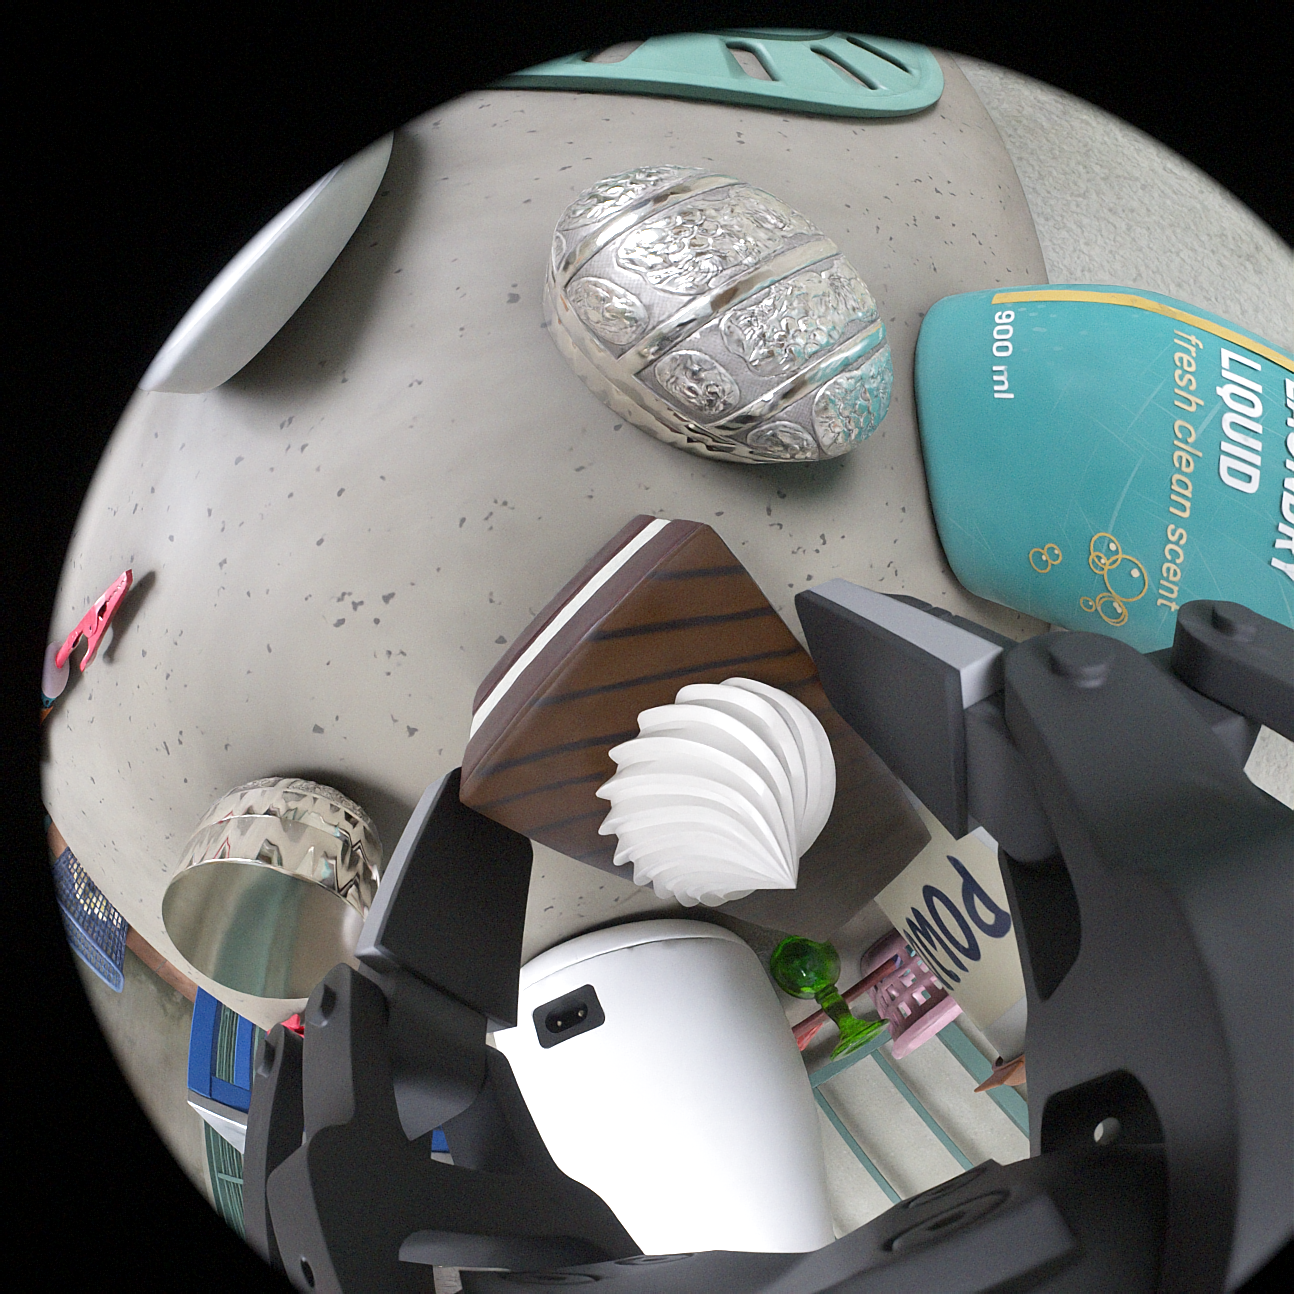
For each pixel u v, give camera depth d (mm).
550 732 53
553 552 74
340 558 50
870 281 64
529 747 52
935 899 147
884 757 58
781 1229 68
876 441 93
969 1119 369
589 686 53
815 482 93
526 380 52
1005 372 61
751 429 54
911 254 60
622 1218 66
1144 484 51
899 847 121
